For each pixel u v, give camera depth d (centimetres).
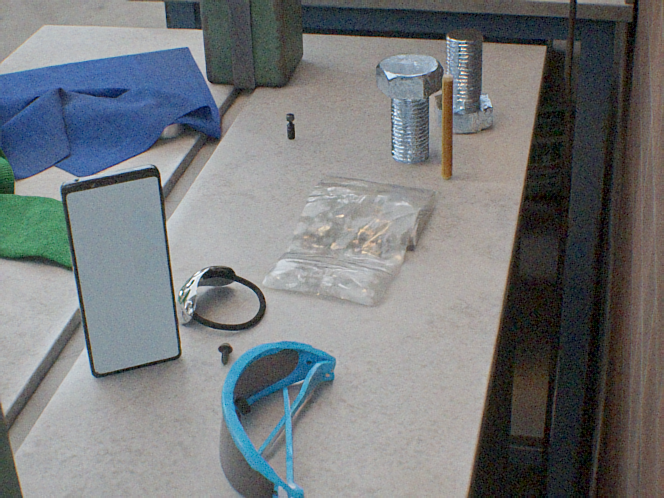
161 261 83.4
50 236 100.7
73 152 117.6
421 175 110.8
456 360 86.4
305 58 136.1
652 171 82.5
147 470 77.5
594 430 191.7
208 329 90.9
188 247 101.4
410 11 146.5
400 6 142.8
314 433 80.1
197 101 126.8
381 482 75.7
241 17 125.4
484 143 116.0
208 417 81.9
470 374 84.9
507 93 125.9
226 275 94.2
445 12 145.6
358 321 91.1
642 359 76.5
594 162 150.8
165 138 119.4
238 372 78.6
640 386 76.0
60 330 91.5
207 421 81.6
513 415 180.3
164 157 116.1
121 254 82.0
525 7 139.5
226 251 100.6
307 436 79.9
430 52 136.3
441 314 91.5
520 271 214.5
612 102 275.6
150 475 77.0
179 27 153.9
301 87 129.1
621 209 147.6
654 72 89.0
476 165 112.1
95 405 83.5
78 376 86.4
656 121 81.8
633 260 102.2
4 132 117.9
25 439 80.6
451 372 85.2
